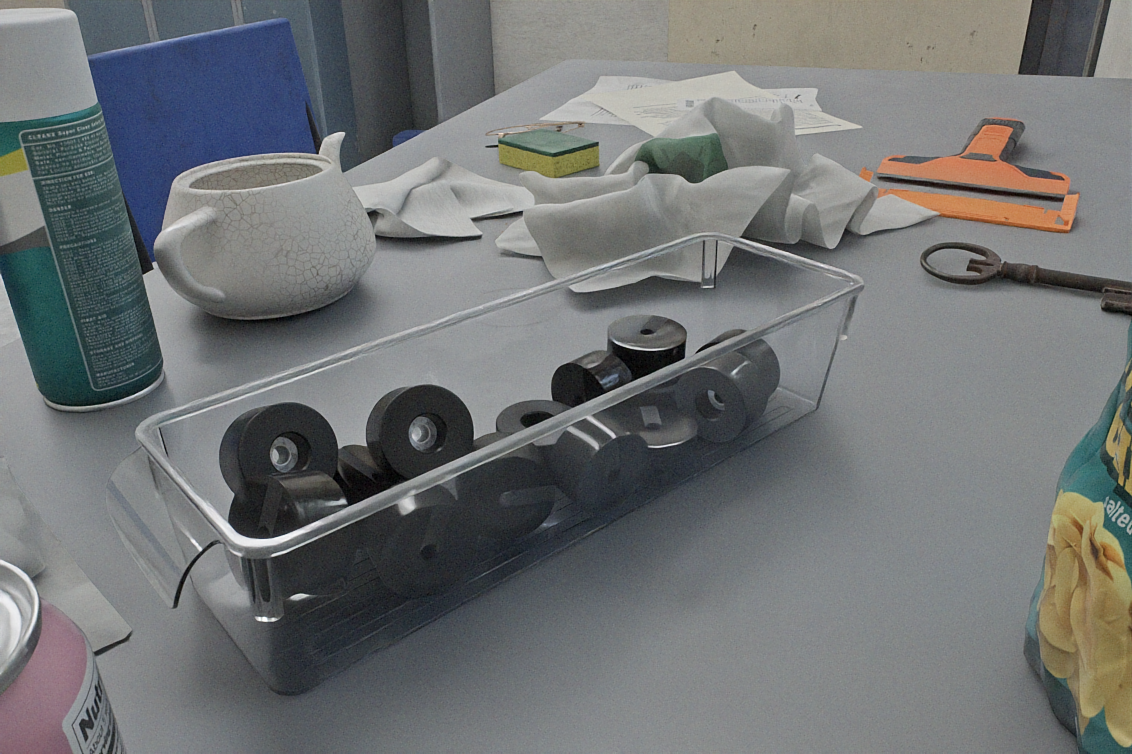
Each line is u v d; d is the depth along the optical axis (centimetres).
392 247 68.8
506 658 32.0
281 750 28.8
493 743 28.9
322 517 28.7
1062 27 266.0
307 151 137.0
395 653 32.3
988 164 80.3
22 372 52.0
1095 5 262.4
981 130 88.4
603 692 30.6
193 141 117.8
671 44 302.3
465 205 75.4
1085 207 73.8
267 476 29.0
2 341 232.3
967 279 59.5
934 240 67.9
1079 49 268.4
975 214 72.2
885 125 99.5
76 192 43.4
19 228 43.1
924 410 46.3
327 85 300.4
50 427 46.5
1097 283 58.0
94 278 45.2
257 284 53.7
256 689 31.0
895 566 35.9
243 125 125.4
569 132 99.6
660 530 38.2
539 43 345.4
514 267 64.7
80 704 17.7
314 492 29.1
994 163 80.2
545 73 131.0
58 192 42.9
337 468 35.2
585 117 105.6
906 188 79.3
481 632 33.2
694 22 296.8
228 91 122.9
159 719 30.0
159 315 58.6
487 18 343.6
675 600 34.4
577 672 31.4
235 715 30.0
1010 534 37.5
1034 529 37.7
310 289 55.2
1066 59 270.5
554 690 30.7
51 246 43.7
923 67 279.4
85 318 45.6
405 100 366.7
